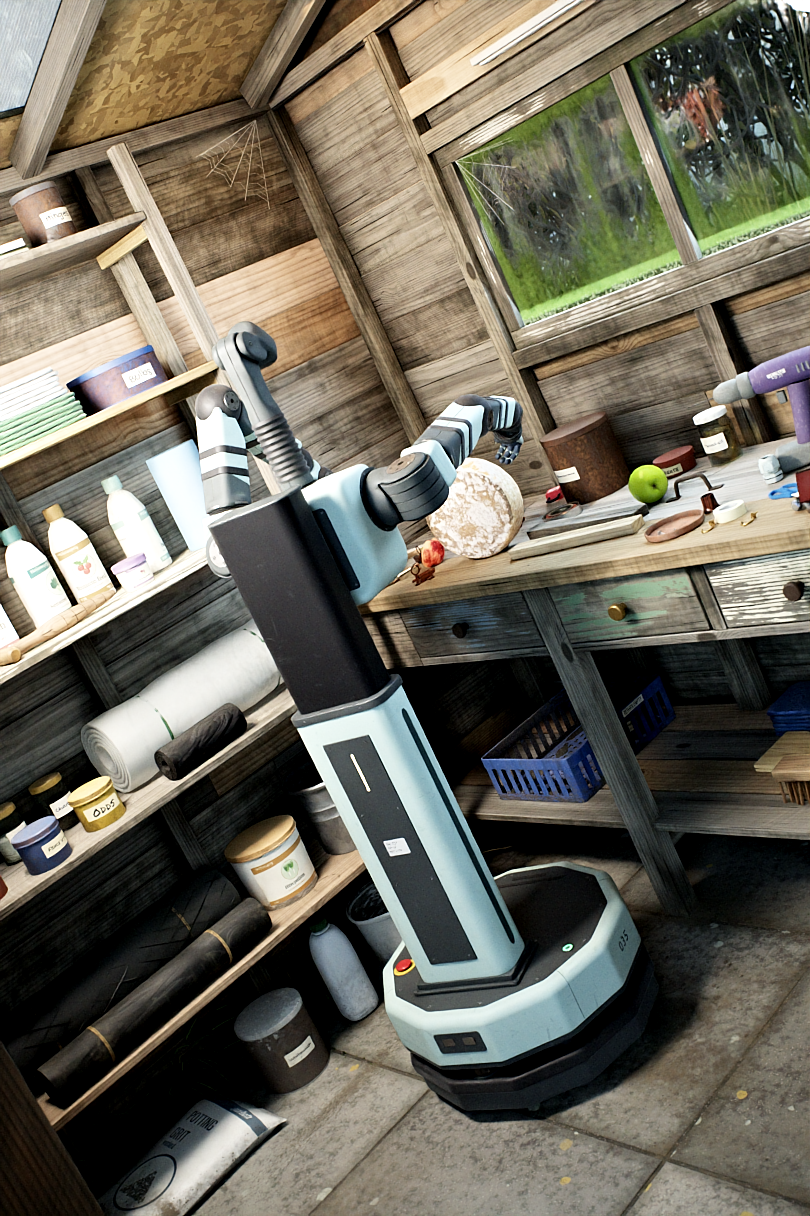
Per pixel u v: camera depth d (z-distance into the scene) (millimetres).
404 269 3191
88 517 2821
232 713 2655
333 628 2159
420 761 2218
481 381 3195
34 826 2419
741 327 2601
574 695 2609
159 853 2845
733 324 2610
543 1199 2103
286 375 3187
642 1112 2195
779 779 2461
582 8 2456
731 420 2729
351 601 2192
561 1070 2264
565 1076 2276
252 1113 2644
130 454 2894
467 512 2721
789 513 2093
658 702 3061
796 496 2167
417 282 3185
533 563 2536
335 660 2183
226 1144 2565
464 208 2931
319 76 3014
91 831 2491
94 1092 2372
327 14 2974
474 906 2267
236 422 2474
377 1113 2529
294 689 2248
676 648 3162
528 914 2499
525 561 2580
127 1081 2753
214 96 3071
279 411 2268
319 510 2207
